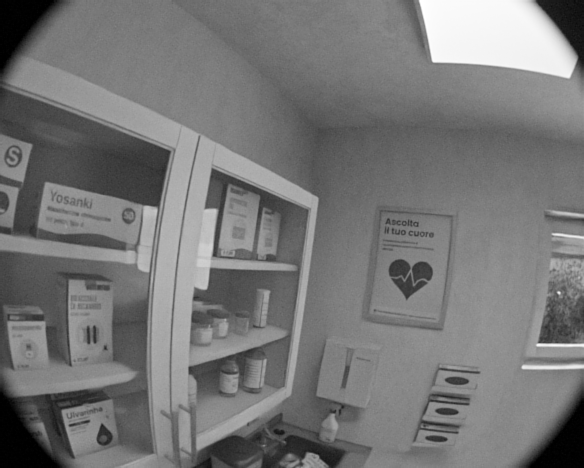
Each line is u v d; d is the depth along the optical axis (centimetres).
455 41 69.6
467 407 107.2
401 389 131.1
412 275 137.9
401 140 148.4
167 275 47.7
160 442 43.8
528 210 113.2
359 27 78.9
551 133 102.6
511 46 60.2
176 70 78.3
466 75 88.9
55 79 25.0
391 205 147.5
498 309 115.4
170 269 48.2
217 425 60.5
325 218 163.1
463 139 132.6
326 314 155.8
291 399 157.6
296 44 93.8
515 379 103.4
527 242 112.1
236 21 81.8
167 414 44.3
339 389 133.9
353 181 158.4
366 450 127.5
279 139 135.5
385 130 153.1
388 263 144.2
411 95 115.4
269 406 81.7
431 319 130.3
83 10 44.0
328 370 138.1
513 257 115.1
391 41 82.7
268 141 127.9
